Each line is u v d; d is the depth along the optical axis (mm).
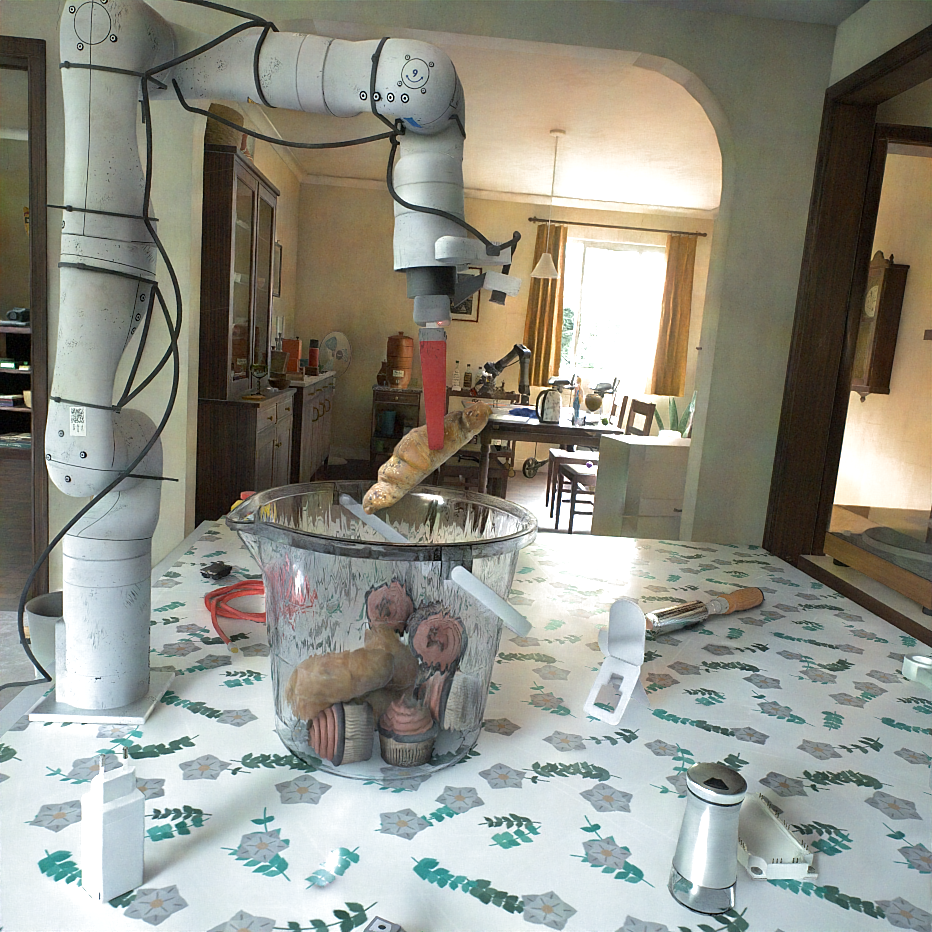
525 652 1174
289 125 5565
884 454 4578
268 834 708
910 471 4328
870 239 3147
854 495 4859
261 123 5429
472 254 740
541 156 5897
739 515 3315
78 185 787
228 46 804
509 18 2957
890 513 4482
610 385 7150
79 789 753
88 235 792
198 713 916
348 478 6710
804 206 3125
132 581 885
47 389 3078
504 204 7455
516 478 7366
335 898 635
